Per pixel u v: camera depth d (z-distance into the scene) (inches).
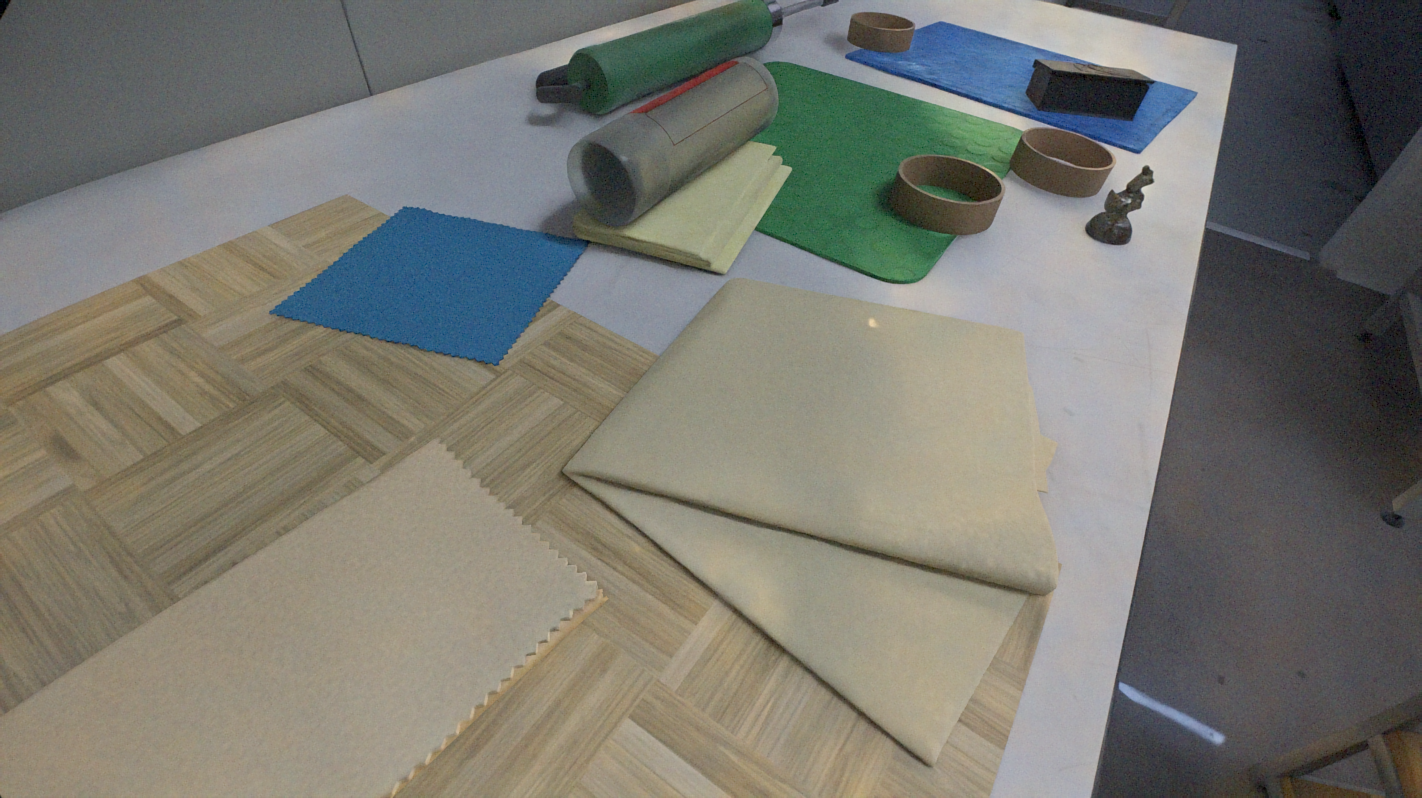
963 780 8.16
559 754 8.06
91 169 17.06
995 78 28.49
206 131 18.91
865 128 23.22
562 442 11.75
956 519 10.42
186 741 7.60
